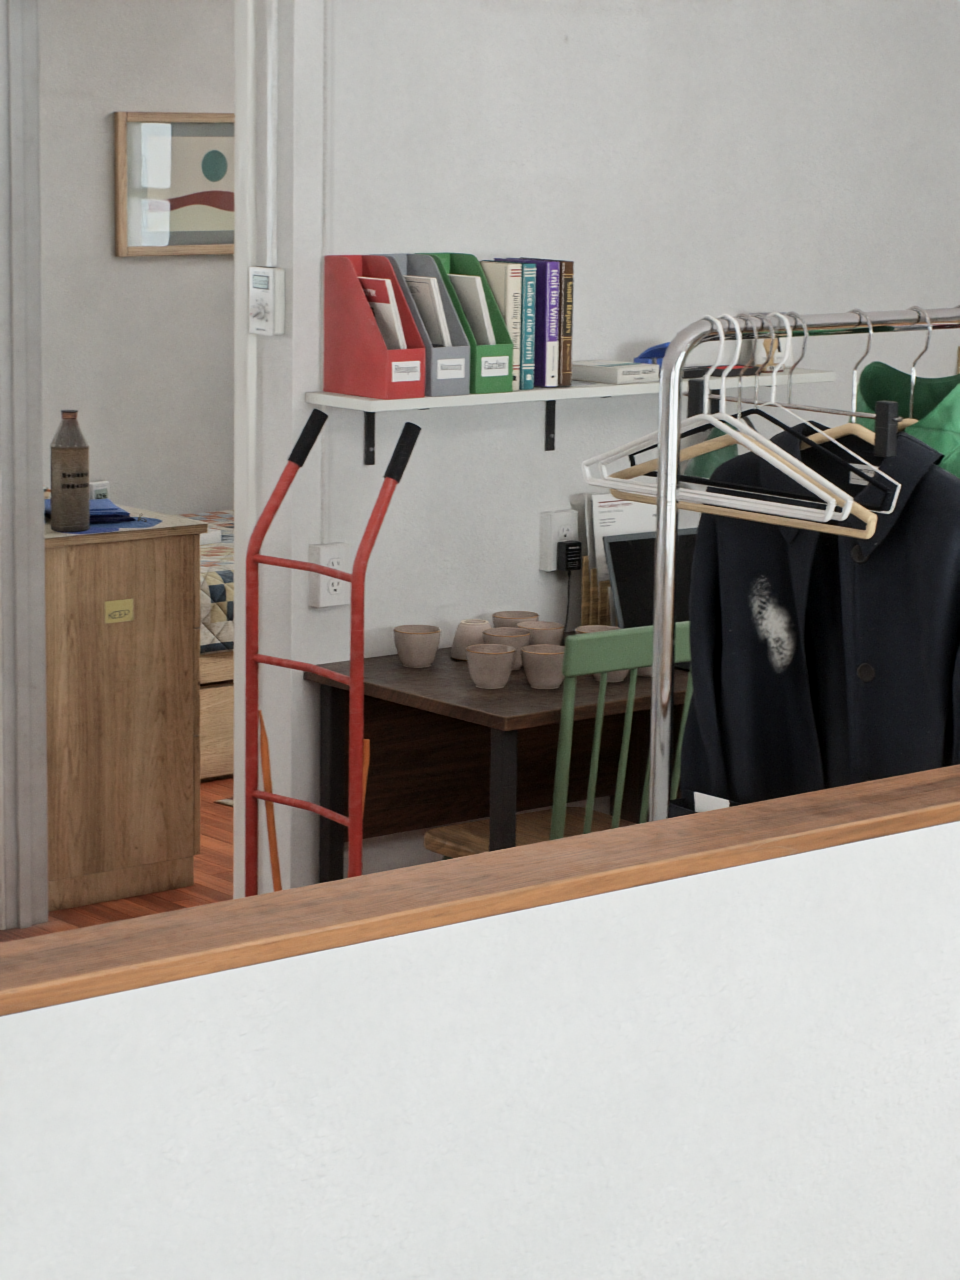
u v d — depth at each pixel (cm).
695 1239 294.9
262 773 551.5
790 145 635.5
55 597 667.5
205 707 803.6
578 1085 281.8
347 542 576.0
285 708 574.5
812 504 352.3
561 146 595.6
